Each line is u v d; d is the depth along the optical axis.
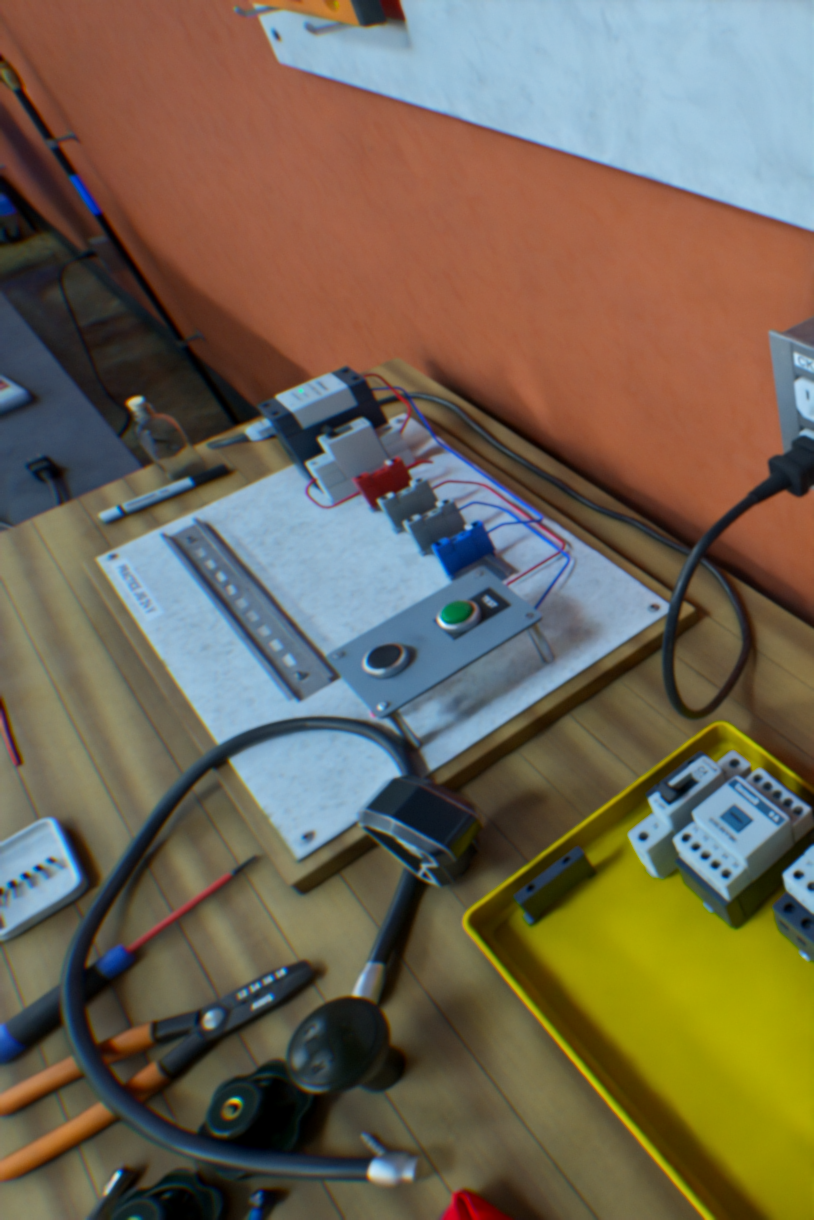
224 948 0.554
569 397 0.876
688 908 0.556
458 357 1.036
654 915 0.554
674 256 0.606
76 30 1.429
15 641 0.770
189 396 2.759
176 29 1.062
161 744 0.678
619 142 0.546
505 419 1.049
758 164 0.472
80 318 3.236
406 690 0.610
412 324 1.084
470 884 0.579
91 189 2.335
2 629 0.783
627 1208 0.441
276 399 0.823
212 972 0.543
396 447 0.866
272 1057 0.504
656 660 0.713
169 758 0.667
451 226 0.833
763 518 0.741
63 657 0.753
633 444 0.836
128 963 0.544
